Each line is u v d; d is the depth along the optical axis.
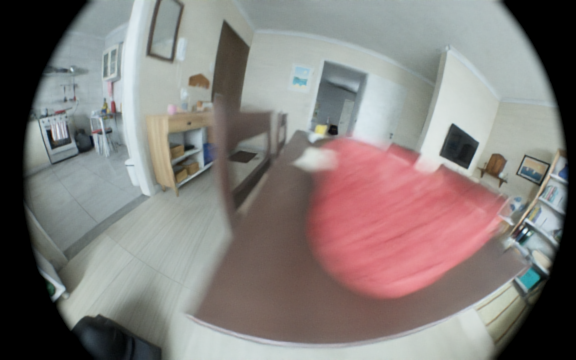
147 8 0.341
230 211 0.306
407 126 2.486
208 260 0.724
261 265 0.121
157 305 0.379
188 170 1.284
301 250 0.147
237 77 2.093
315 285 0.111
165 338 0.271
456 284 0.100
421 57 1.426
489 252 0.146
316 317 0.084
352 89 4.998
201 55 1.132
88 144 1.256
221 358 0.292
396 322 0.075
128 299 0.318
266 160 0.587
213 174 1.699
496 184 1.110
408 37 1.154
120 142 1.895
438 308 0.078
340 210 0.131
